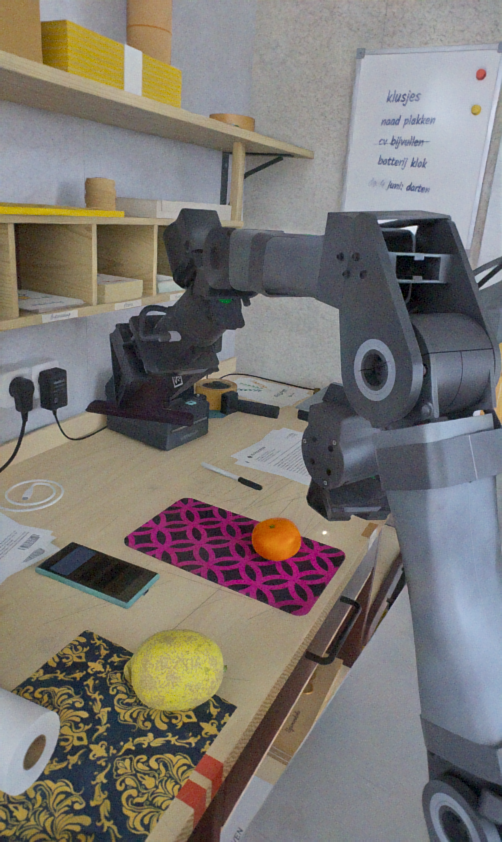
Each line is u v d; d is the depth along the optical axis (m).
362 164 1.402
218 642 0.646
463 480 0.325
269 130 1.504
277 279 0.441
